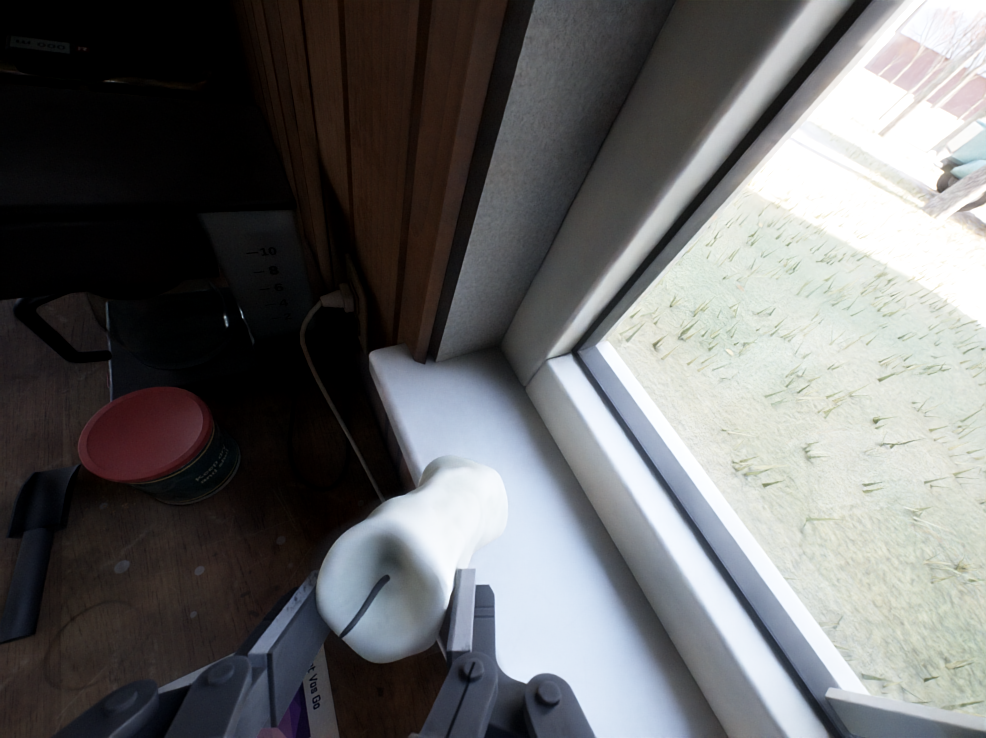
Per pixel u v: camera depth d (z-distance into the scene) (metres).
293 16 0.343
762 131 0.149
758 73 0.127
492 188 0.177
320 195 0.475
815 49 0.130
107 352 0.434
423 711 0.402
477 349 0.321
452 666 0.088
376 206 0.277
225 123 0.372
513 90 0.141
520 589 0.229
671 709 0.218
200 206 0.308
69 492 0.401
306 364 0.557
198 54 1.222
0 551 0.373
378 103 0.218
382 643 0.111
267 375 0.539
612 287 0.224
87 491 0.419
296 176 0.644
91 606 0.371
